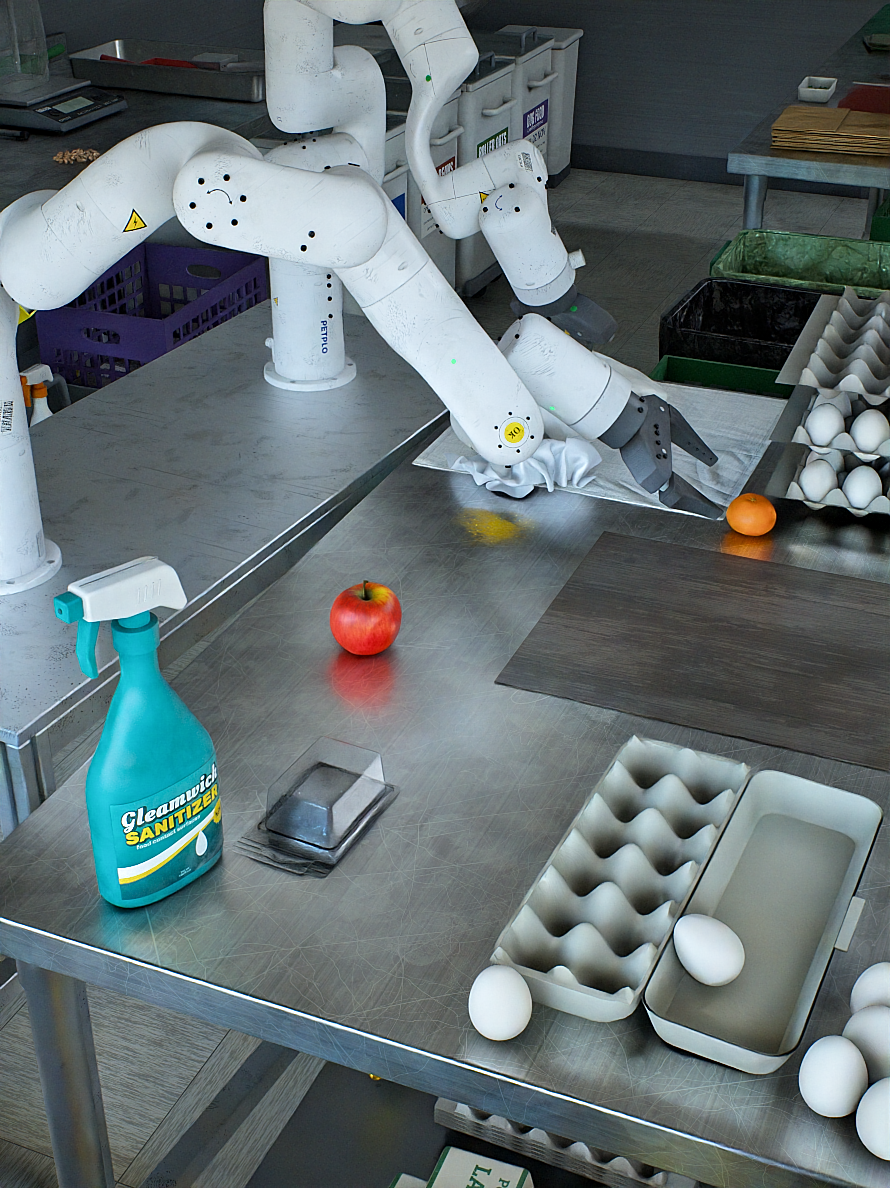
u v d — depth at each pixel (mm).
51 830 1287
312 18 1921
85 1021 1649
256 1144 2132
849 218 5822
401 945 1168
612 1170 1734
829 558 1684
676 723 1417
